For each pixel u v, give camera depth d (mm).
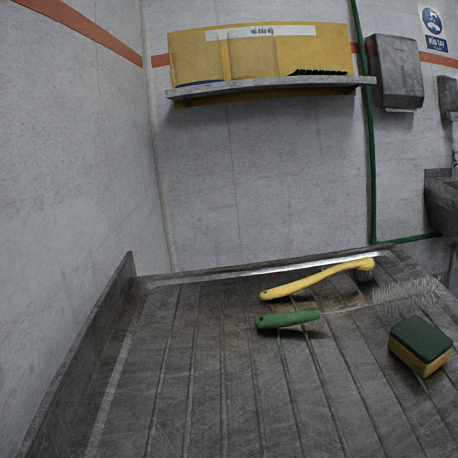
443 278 1712
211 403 403
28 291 432
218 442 339
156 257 1366
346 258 747
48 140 531
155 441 344
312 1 1299
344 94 1429
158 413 390
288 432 339
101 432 353
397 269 662
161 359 501
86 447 319
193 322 594
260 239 1620
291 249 1638
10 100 393
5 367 332
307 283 626
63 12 541
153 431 358
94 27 742
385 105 1354
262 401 396
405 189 1563
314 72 1206
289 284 636
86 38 695
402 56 1250
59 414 328
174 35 1341
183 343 537
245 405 393
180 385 441
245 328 559
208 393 421
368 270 631
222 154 1506
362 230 1620
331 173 1538
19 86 415
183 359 497
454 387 320
